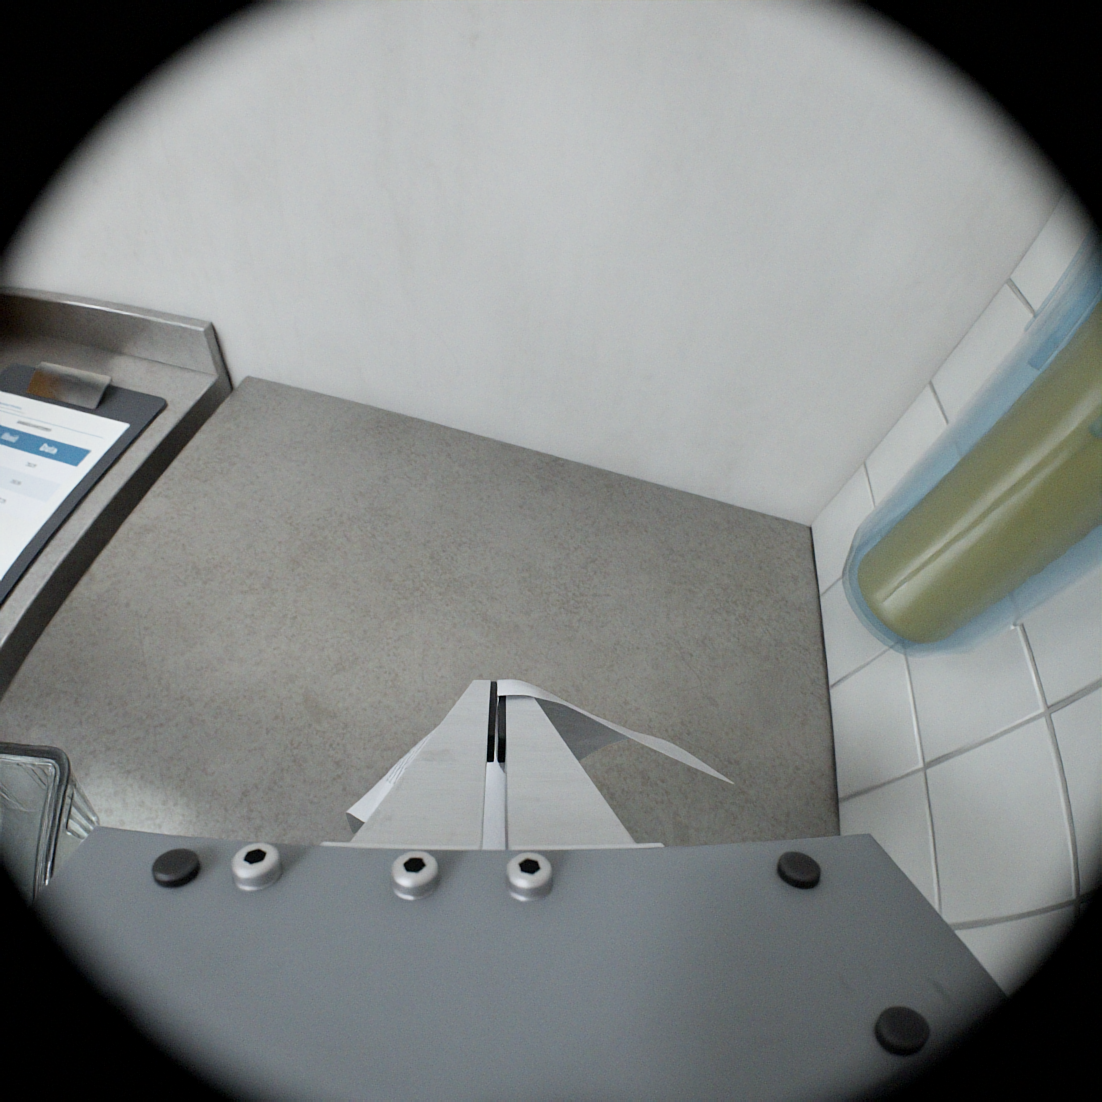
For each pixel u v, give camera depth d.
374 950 0.059
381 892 0.067
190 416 0.541
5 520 0.420
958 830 0.296
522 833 0.103
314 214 0.428
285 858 0.071
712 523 0.575
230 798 0.347
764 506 0.595
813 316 0.422
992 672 0.307
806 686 0.481
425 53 0.325
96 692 0.365
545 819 0.108
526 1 0.293
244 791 0.352
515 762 0.128
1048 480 0.187
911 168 0.324
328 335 0.523
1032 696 0.273
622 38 0.302
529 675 0.440
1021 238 0.336
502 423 0.572
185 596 0.422
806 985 0.057
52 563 0.412
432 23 0.309
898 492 0.452
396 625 0.443
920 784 0.340
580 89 0.331
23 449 0.464
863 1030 0.050
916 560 0.247
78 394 0.508
